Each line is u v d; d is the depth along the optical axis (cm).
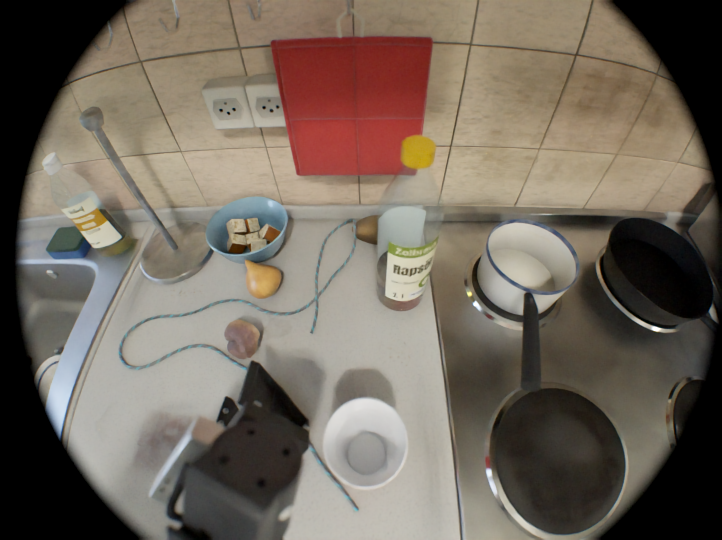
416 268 39.4
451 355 44.3
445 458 36.2
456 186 56.1
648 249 54.1
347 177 54.6
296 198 58.4
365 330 46.7
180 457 21.4
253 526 15.0
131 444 36.3
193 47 37.1
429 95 43.1
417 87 37.1
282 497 16.8
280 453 19.2
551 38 36.0
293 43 33.1
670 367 41.6
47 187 53.7
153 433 37.4
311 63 34.9
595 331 46.0
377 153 44.4
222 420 33.2
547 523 30.3
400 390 41.4
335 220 61.1
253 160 51.7
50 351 59.6
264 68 39.9
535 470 34.0
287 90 37.3
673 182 53.0
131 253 56.4
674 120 42.7
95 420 37.7
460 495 33.7
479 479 34.6
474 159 51.5
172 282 51.6
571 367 42.7
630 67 37.5
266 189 56.6
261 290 46.7
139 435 37.1
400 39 32.9
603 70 38.5
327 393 41.2
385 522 32.1
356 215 60.6
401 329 46.8
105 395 40.0
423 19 35.3
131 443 36.3
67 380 40.8
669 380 40.3
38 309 65.5
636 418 37.6
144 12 32.5
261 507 15.3
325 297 50.3
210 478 16.0
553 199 58.0
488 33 36.3
